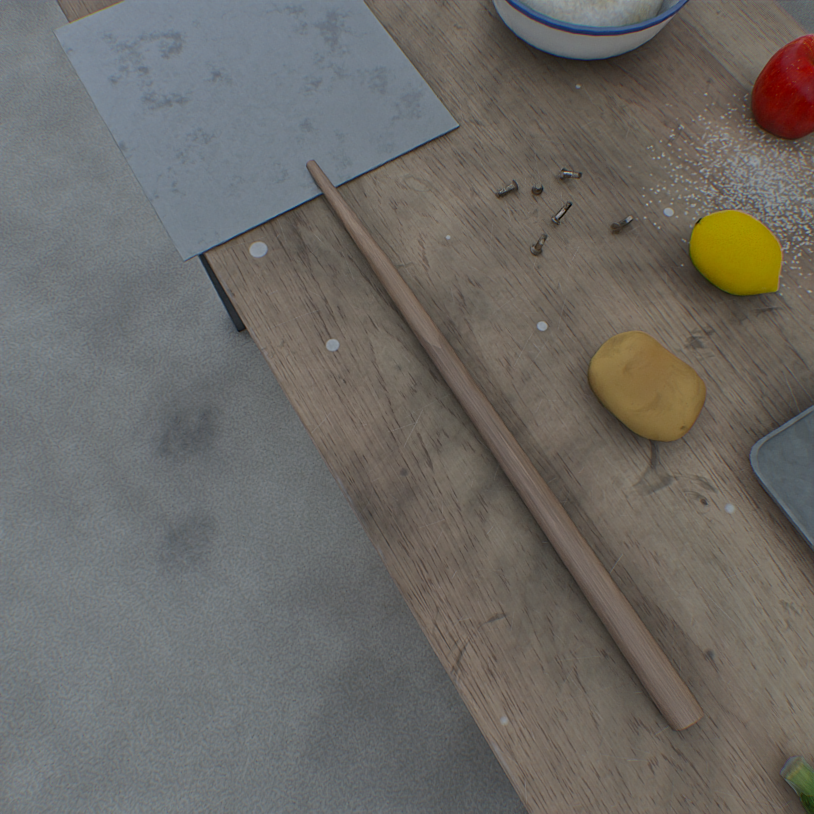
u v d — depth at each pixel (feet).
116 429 4.762
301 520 4.555
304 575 4.436
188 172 1.985
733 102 2.092
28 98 5.728
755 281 1.752
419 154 2.024
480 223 1.945
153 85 2.089
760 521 1.664
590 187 1.987
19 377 4.890
